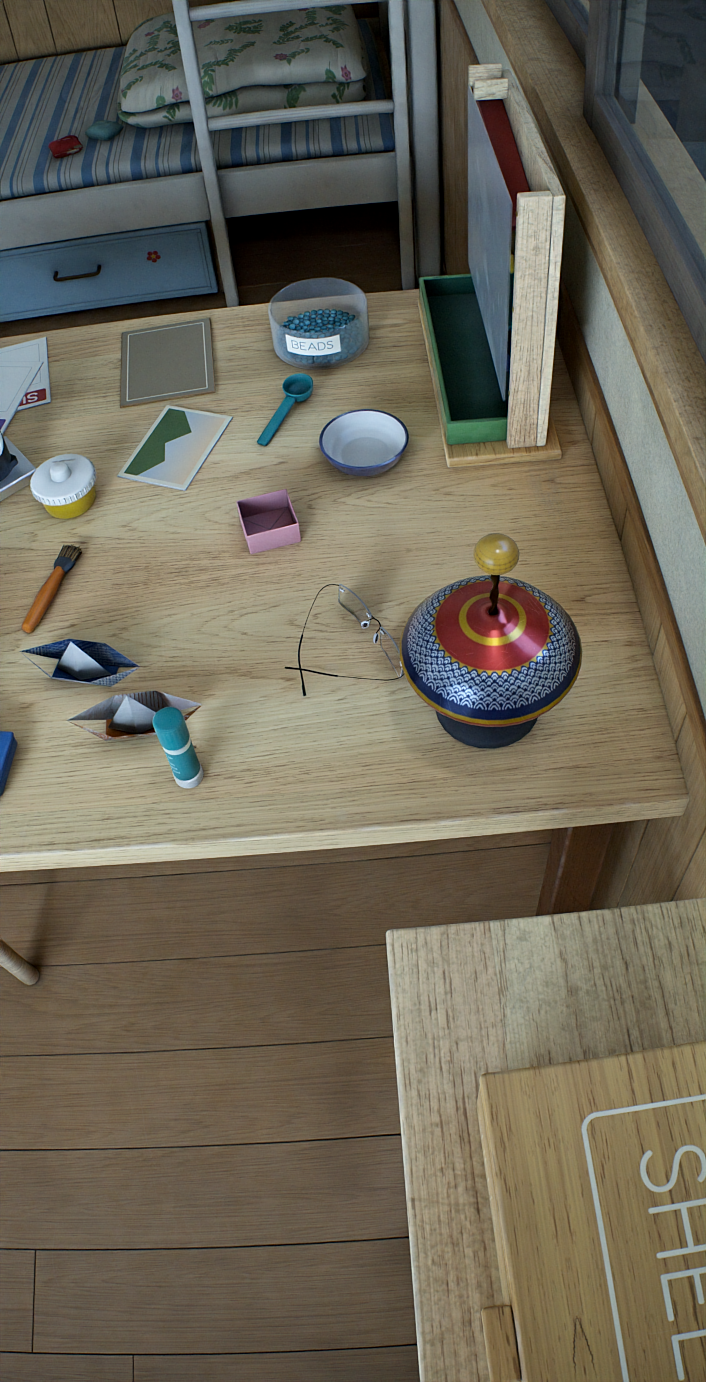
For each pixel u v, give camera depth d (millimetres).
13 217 2456
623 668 1054
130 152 2441
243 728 1050
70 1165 1524
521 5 1417
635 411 1036
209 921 1741
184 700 1047
